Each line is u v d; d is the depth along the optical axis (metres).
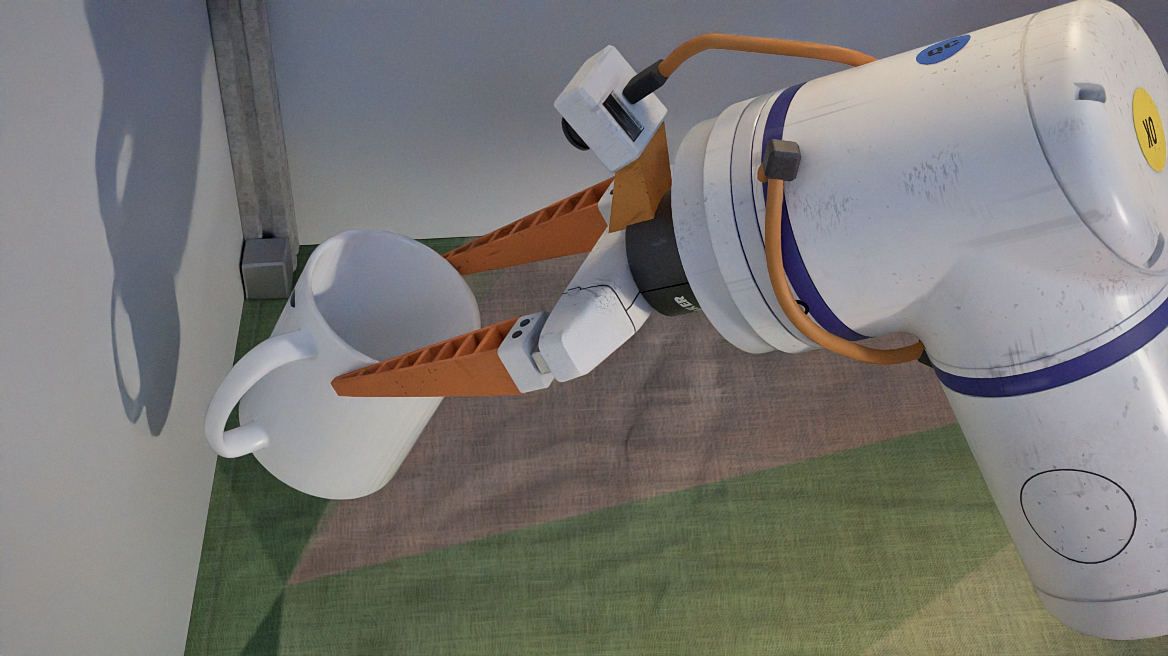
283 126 1.271
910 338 1.218
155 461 0.977
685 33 1.245
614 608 1.040
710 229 0.758
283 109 1.264
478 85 1.260
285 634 1.033
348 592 1.056
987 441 0.761
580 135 0.786
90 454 0.846
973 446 0.776
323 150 1.282
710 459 1.133
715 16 1.239
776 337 0.773
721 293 0.767
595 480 1.122
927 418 1.156
